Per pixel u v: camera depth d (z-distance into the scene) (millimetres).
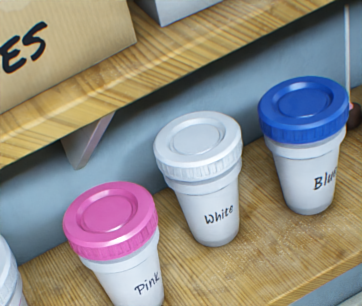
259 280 645
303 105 607
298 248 659
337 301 1089
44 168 685
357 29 758
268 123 602
